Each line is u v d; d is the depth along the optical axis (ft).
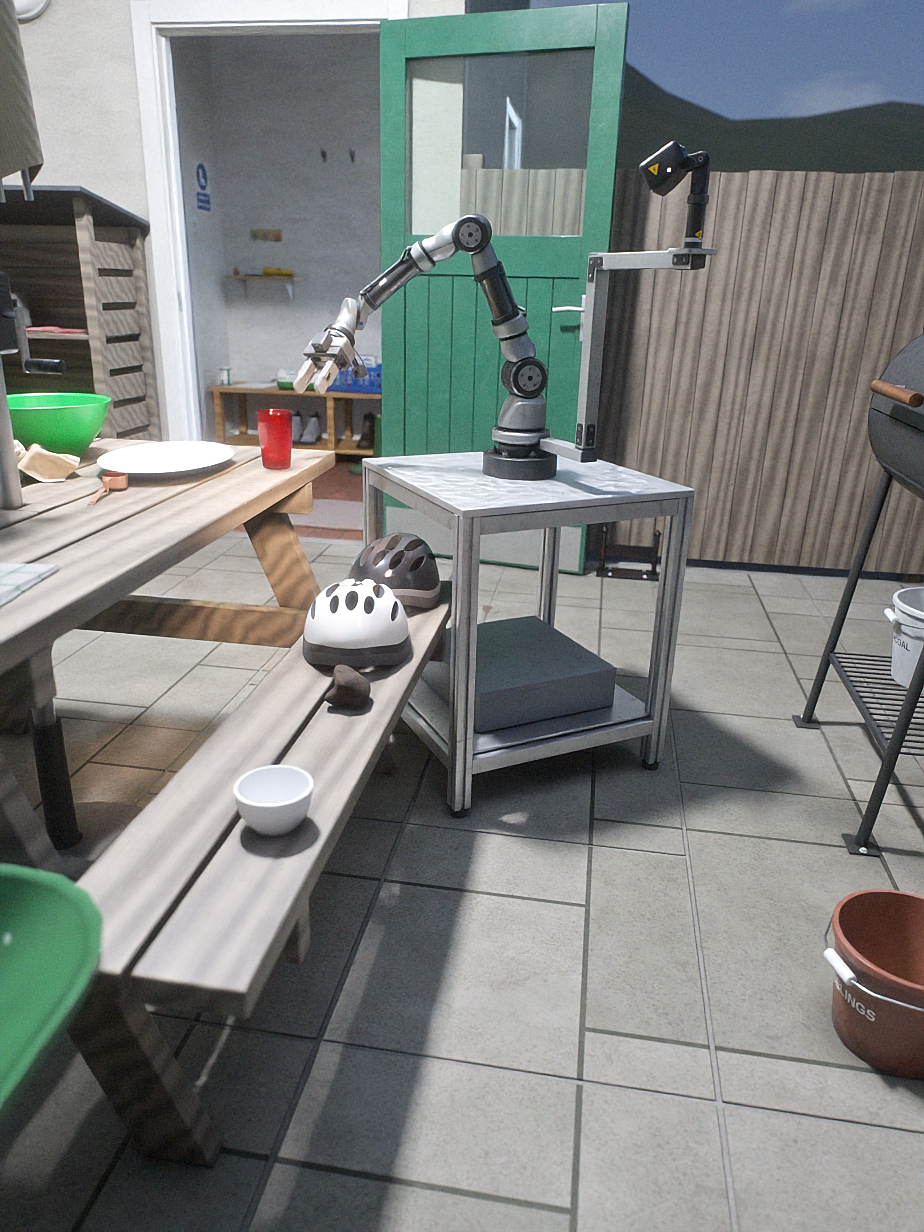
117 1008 3.547
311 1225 3.575
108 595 3.664
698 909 5.469
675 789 6.787
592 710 6.919
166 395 12.582
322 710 4.690
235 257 18.845
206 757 4.197
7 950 2.590
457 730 6.061
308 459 6.262
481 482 6.303
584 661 6.985
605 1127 4.029
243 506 4.987
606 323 11.347
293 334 19.211
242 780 3.671
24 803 3.382
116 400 11.742
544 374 6.298
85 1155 3.836
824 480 11.579
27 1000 2.395
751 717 7.981
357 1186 3.735
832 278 10.748
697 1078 4.292
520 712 6.611
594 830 6.243
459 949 5.086
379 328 18.869
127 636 9.407
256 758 4.200
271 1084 4.200
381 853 5.924
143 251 11.925
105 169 11.690
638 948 5.131
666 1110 4.121
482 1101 4.141
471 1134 3.978
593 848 6.041
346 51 17.148
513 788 6.740
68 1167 3.782
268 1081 4.215
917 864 5.963
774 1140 3.988
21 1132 3.931
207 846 3.537
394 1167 3.820
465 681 5.982
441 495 5.877
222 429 18.749
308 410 19.743
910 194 10.315
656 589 11.349
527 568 12.067
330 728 4.503
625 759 7.203
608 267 5.419
